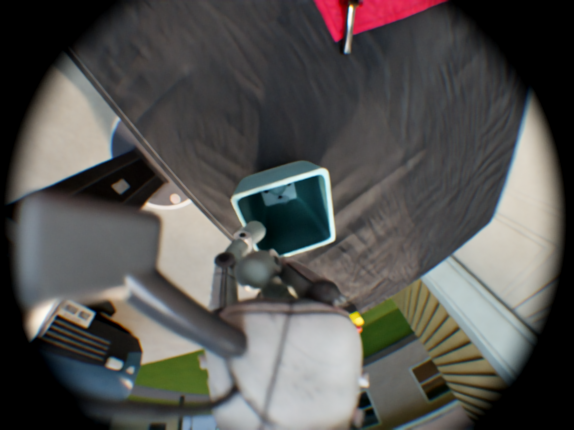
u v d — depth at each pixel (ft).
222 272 0.340
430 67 0.572
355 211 0.970
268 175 0.562
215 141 0.641
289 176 0.495
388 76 0.589
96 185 1.184
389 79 0.597
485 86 0.638
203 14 0.376
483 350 1.752
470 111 0.722
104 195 1.233
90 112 1.939
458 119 0.744
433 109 0.696
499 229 1.571
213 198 0.772
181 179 0.691
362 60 0.544
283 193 0.813
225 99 0.561
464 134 0.808
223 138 0.642
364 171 0.840
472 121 0.762
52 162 2.093
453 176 0.985
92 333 3.210
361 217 1.005
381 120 0.703
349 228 1.032
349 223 1.011
